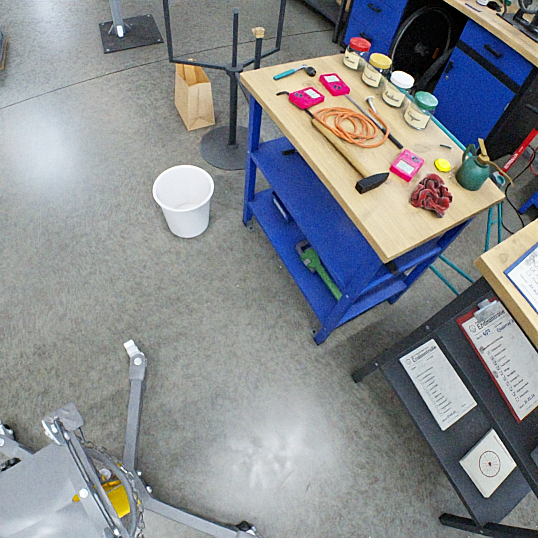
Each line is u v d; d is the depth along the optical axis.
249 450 1.335
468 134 2.122
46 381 1.374
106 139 2.107
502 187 2.241
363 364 1.555
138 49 2.665
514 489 1.047
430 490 1.295
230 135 2.059
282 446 1.353
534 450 0.750
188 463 1.286
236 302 1.651
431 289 1.781
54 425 0.608
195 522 1.102
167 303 1.615
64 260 1.668
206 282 1.687
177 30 2.865
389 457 1.358
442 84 2.137
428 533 1.206
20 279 1.591
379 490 1.288
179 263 1.724
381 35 2.398
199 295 1.651
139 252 1.733
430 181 0.927
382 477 1.315
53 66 2.492
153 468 1.261
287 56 2.763
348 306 1.210
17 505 0.571
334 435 1.391
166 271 1.696
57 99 2.282
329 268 1.201
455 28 2.432
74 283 1.614
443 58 2.055
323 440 1.377
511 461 1.079
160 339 1.528
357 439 1.388
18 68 2.466
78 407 1.341
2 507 0.564
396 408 1.465
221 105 2.354
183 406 1.396
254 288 1.695
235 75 1.667
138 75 2.474
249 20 3.056
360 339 1.614
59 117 2.186
